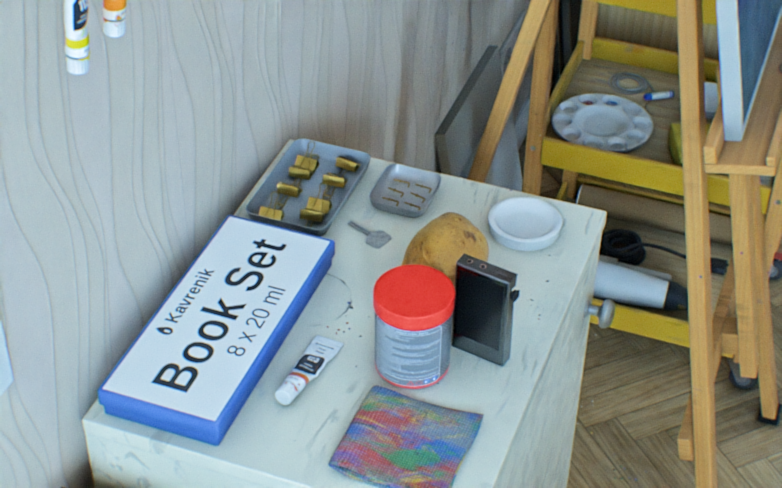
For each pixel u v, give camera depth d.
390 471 1.277
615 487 2.317
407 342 1.323
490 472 1.285
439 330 1.324
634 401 2.467
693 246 1.724
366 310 1.449
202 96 1.465
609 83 2.501
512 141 2.668
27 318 1.228
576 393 1.727
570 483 2.323
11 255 1.178
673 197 2.911
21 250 1.192
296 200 1.584
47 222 1.222
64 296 1.283
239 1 1.497
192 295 1.414
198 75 1.443
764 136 1.584
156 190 1.413
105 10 1.137
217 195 1.564
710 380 1.825
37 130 1.171
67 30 1.084
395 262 1.507
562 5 2.930
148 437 1.312
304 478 1.277
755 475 2.341
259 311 1.398
